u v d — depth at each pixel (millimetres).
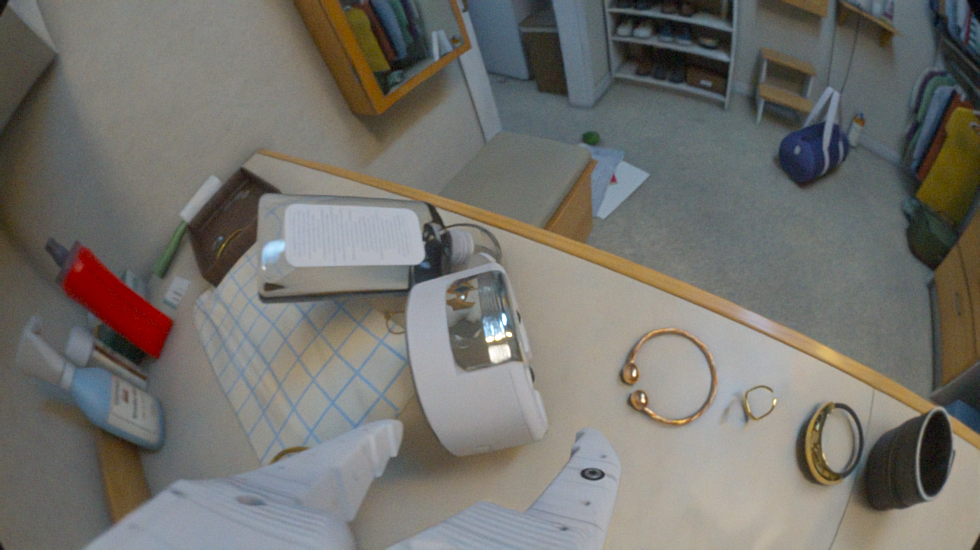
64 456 136
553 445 203
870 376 145
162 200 497
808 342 182
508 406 144
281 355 294
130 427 227
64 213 294
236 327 332
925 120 581
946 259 537
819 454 128
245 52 516
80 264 216
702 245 1244
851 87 1074
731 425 175
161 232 516
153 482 240
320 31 589
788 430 158
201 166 549
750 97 1715
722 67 1705
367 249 222
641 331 229
